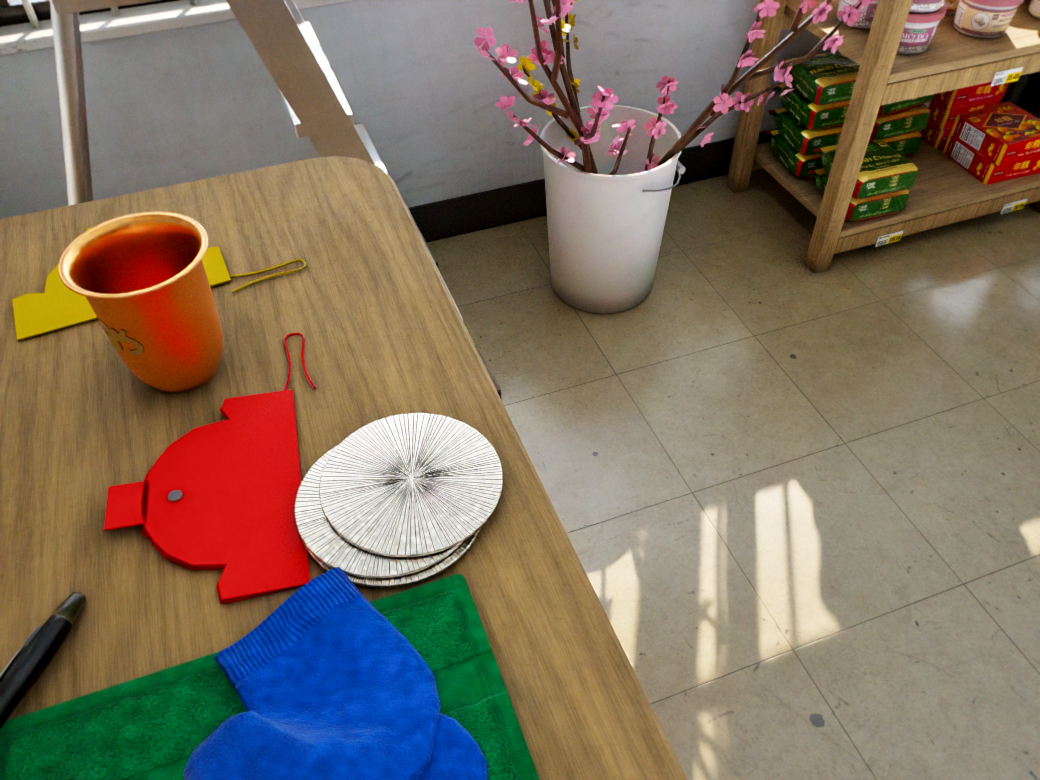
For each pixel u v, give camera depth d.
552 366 1.633
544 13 1.651
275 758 0.335
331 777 0.336
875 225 1.786
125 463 0.492
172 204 0.680
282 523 0.457
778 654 1.213
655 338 1.685
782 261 1.854
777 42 1.789
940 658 1.205
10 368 0.549
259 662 0.393
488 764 0.366
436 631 0.410
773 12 1.278
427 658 0.401
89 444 0.503
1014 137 1.821
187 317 0.489
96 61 1.429
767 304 1.753
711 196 2.036
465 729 0.375
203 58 1.486
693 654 1.214
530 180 1.909
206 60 1.490
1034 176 1.895
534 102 1.251
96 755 0.371
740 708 1.158
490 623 0.417
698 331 1.698
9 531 0.460
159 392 0.532
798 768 1.102
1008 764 1.101
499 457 0.491
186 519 0.456
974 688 1.173
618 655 0.404
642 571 1.312
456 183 1.845
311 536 0.443
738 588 1.288
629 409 1.551
